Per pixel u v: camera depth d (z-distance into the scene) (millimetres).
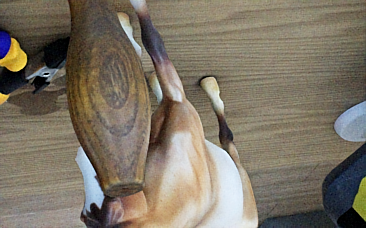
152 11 434
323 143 666
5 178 594
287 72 534
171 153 361
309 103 587
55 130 540
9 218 2727
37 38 434
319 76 550
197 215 371
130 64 241
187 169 362
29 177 602
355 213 92
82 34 245
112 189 230
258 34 480
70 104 240
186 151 362
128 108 233
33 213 2733
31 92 485
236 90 542
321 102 590
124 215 318
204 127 586
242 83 535
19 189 619
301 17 473
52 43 438
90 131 232
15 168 582
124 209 318
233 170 410
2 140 537
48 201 2662
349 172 93
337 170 95
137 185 231
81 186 640
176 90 373
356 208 92
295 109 591
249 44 489
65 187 635
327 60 530
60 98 501
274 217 3363
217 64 503
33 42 437
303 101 582
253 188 2978
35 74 443
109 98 232
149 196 342
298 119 609
